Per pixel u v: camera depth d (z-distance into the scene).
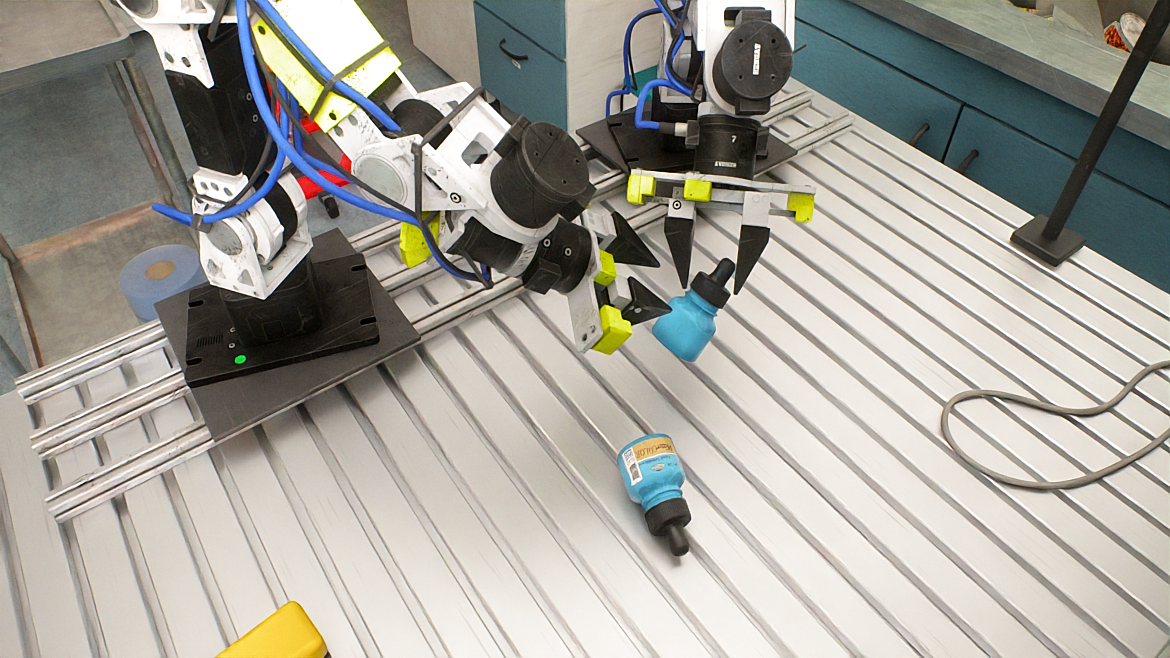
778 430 0.714
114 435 0.704
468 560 0.623
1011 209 0.944
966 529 0.645
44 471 0.677
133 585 0.605
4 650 0.570
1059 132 1.103
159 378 0.723
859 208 0.950
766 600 0.602
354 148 0.544
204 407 0.692
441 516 0.650
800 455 0.695
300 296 0.711
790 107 1.082
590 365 0.770
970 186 0.976
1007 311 0.823
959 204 0.950
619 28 2.164
